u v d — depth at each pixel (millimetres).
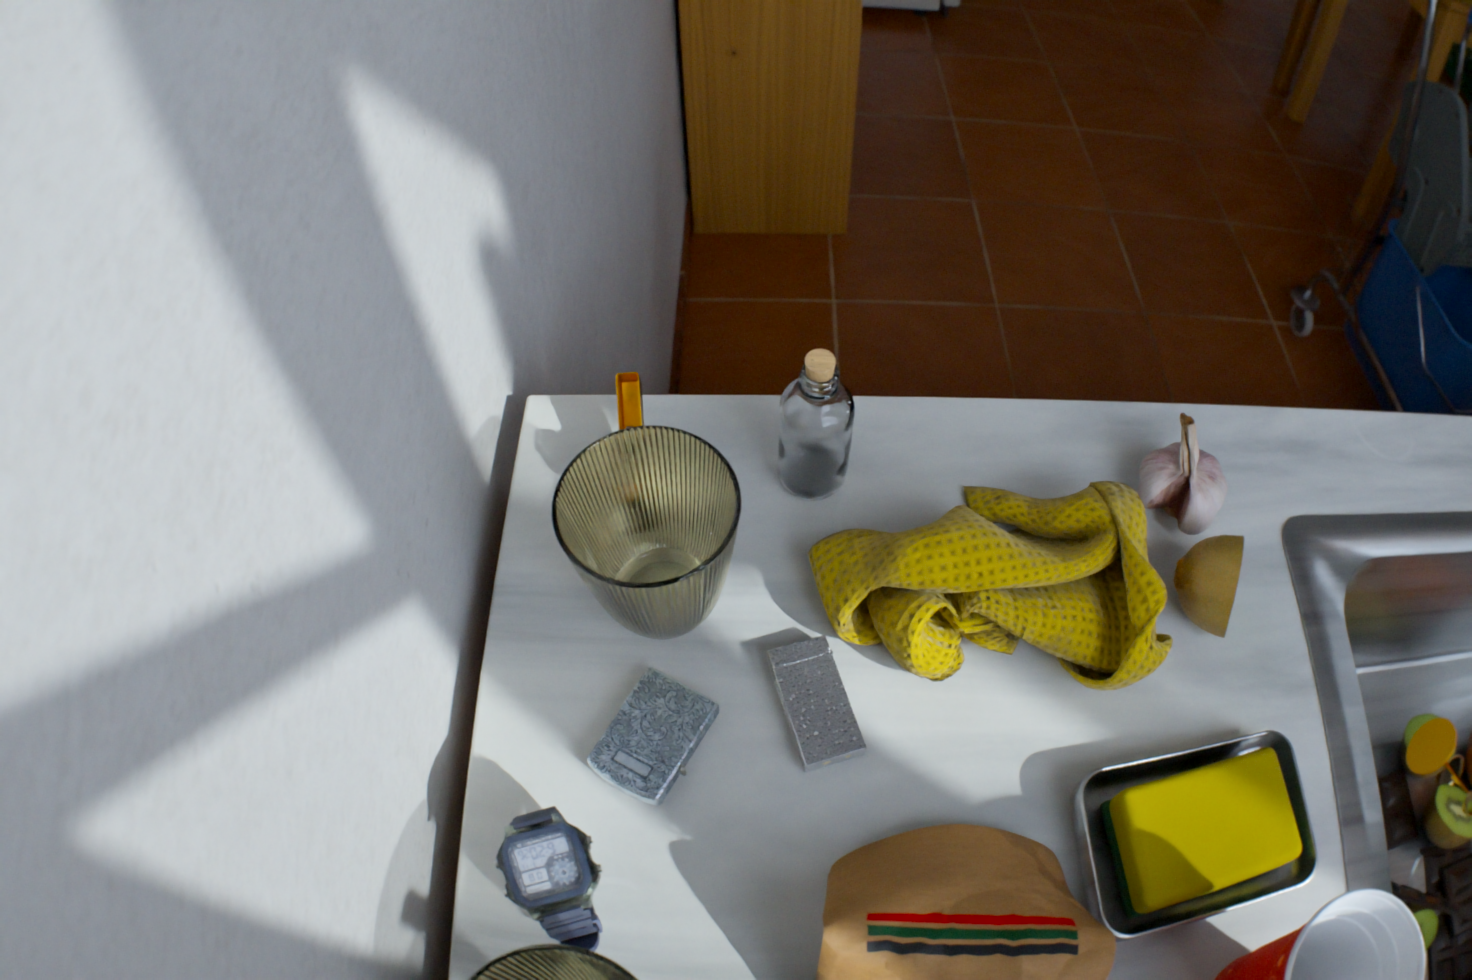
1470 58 2642
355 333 370
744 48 1601
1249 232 2013
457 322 507
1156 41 2530
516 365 638
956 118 2232
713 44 1595
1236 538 460
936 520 533
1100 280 1904
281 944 274
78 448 191
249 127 266
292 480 316
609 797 446
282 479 308
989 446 562
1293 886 380
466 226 514
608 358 1020
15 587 164
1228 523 527
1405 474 544
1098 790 438
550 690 479
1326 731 445
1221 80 2420
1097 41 2502
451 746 489
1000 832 419
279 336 303
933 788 446
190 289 242
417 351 446
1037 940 349
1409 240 1421
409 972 391
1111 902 404
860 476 551
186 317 241
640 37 1174
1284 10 2780
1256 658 476
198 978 217
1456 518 519
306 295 322
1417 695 624
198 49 227
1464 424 569
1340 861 402
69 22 163
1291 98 2298
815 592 509
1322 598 492
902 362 1774
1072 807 427
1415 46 2770
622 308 1111
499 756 458
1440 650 634
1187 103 2328
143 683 216
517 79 598
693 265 1929
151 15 199
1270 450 557
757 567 519
